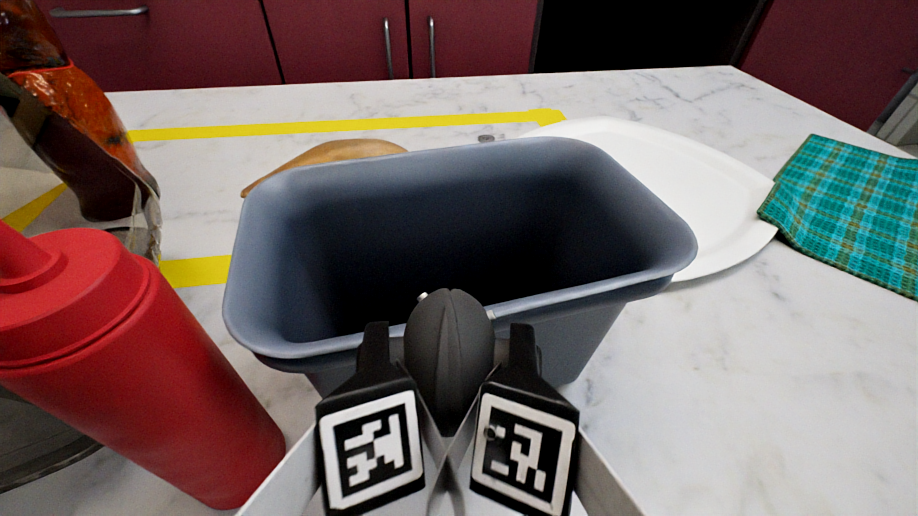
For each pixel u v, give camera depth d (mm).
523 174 254
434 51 797
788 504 224
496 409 75
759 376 284
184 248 380
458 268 286
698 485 231
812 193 452
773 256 377
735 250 360
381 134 560
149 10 709
